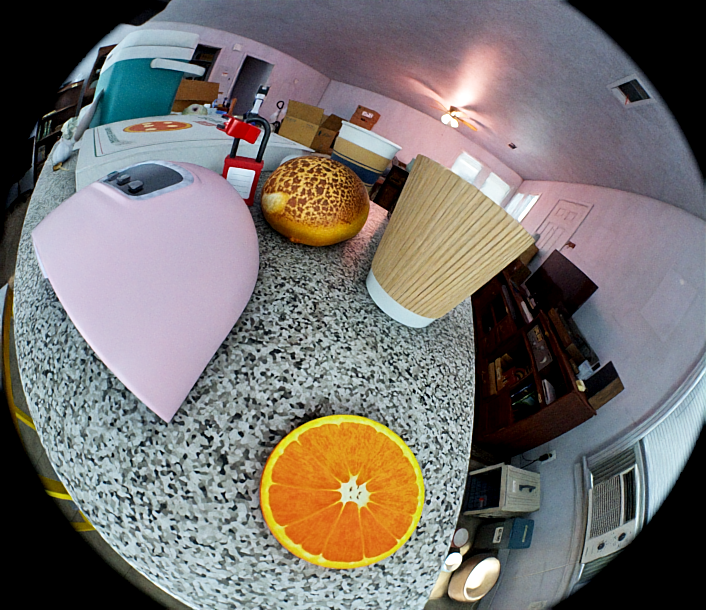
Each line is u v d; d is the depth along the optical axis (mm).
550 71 555
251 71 3082
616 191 1086
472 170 4815
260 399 89
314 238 180
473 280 135
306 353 118
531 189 3630
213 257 83
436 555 55
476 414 1363
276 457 70
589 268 1383
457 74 1587
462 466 103
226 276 91
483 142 3883
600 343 971
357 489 72
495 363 1555
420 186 120
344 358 127
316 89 4548
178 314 64
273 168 297
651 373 414
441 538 64
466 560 491
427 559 53
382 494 73
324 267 180
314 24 1276
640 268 724
